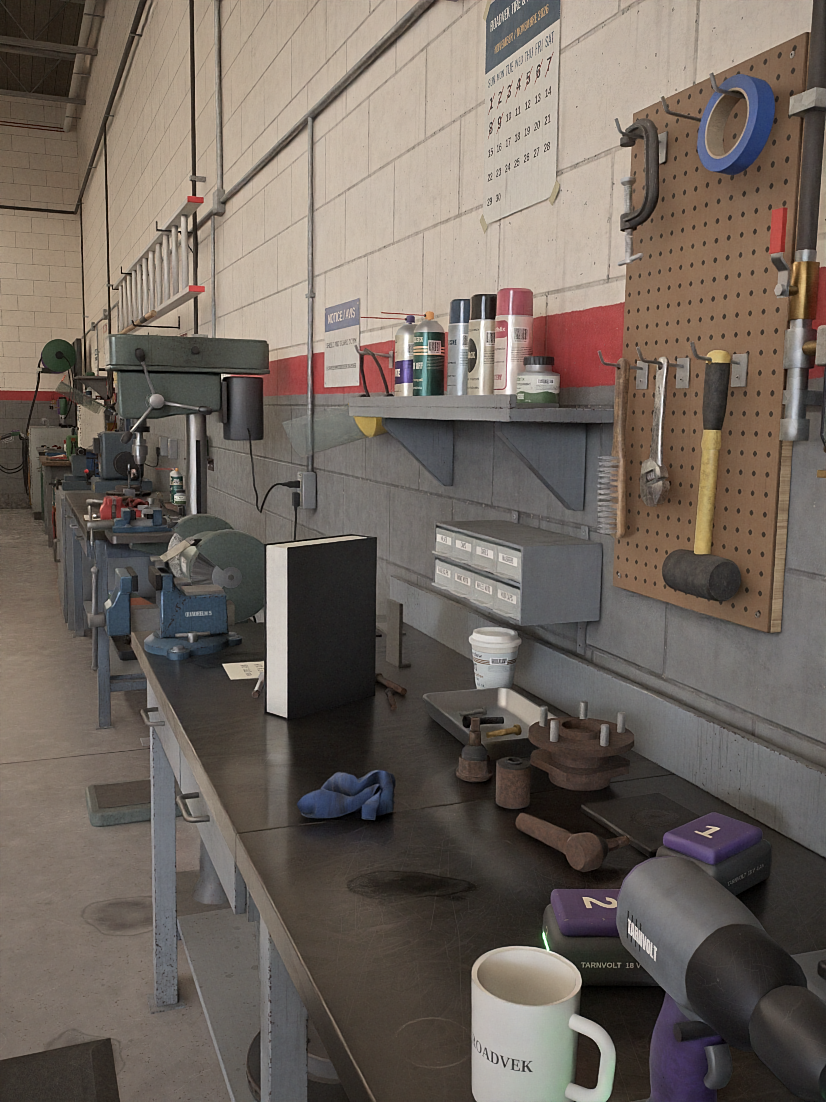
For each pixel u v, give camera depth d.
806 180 1.144
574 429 1.704
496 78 1.988
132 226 7.905
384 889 1.093
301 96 3.304
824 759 1.234
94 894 2.959
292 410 3.542
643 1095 0.773
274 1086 1.266
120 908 2.879
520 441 1.671
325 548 1.704
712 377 1.295
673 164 1.437
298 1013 1.266
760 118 1.204
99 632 4.423
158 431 6.877
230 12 4.278
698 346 1.397
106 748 4.215
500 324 1.725
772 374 1.263
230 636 2.214
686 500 1.433
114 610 2.090
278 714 1.698
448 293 2.247
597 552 1.676
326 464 3.174
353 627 1.774
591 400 1.704
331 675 1.745
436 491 2.347
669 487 1.409
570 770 1.373
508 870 1.145
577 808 1.328
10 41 9.906
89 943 2.690
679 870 0.628
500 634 1.805
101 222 10.497
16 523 12.101
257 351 3.464
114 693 5.021
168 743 1.972
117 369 3.311
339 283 2.989
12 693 4.996
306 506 3.279
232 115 4.311
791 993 0.519
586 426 1.721
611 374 1.645
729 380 1.339
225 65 4.410
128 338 3.308
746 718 1.364
